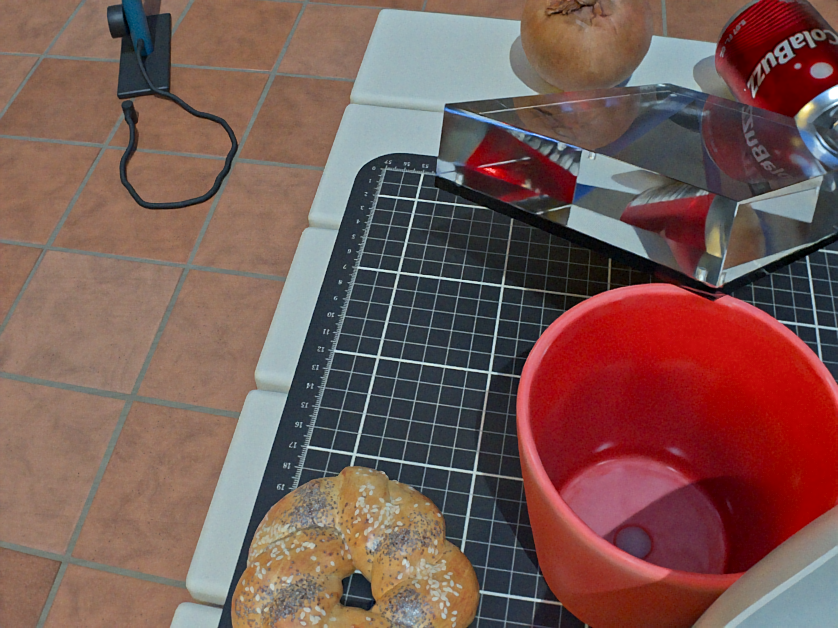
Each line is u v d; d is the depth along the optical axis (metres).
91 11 1.896
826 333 0.408
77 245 1.452
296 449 0.379
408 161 0.490
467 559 0.328
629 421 0.350
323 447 0.379
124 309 1.363
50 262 1.429
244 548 0.350
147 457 1.199
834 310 0.417
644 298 0.307
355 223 0.461
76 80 1.737
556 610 0.331
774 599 0.242
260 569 0.316
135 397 1.262
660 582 0.243
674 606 0.258
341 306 0.427
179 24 1.849
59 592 1.077
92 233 1.468
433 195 0.473
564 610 0.330
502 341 0.411
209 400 1.255
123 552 1.111
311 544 0.321
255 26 1.831
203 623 0.333
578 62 0.485
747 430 0.321
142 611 1.061
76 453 1.204
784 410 0.300
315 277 0.442
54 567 1.097
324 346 0.412
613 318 0.310
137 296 1.378
